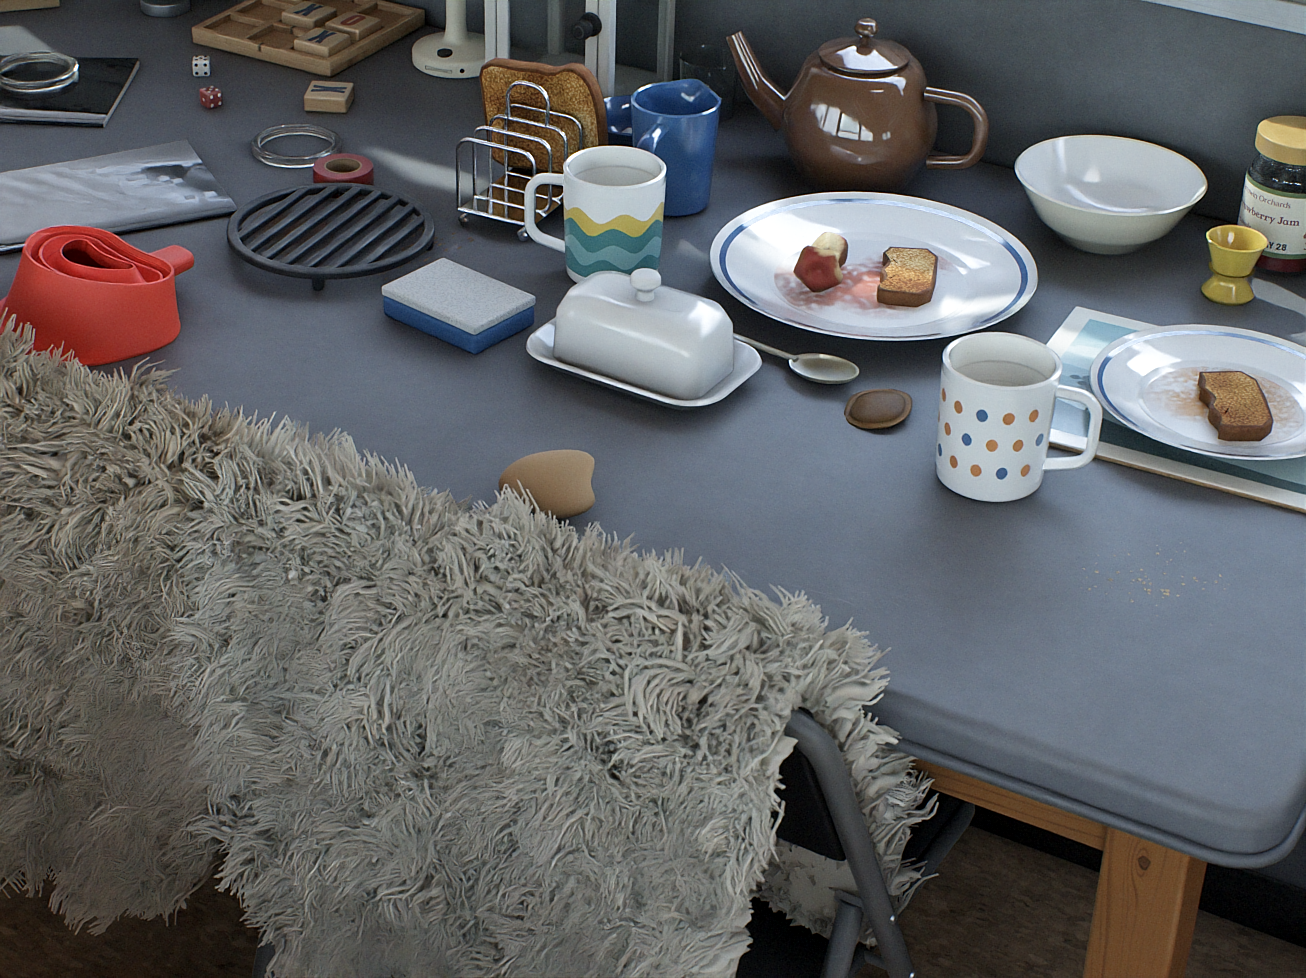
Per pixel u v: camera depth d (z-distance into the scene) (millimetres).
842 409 1775
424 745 1516
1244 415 1739
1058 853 2496
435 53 2293
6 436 1591
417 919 1588
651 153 1924
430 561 1488
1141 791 1414
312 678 1520
